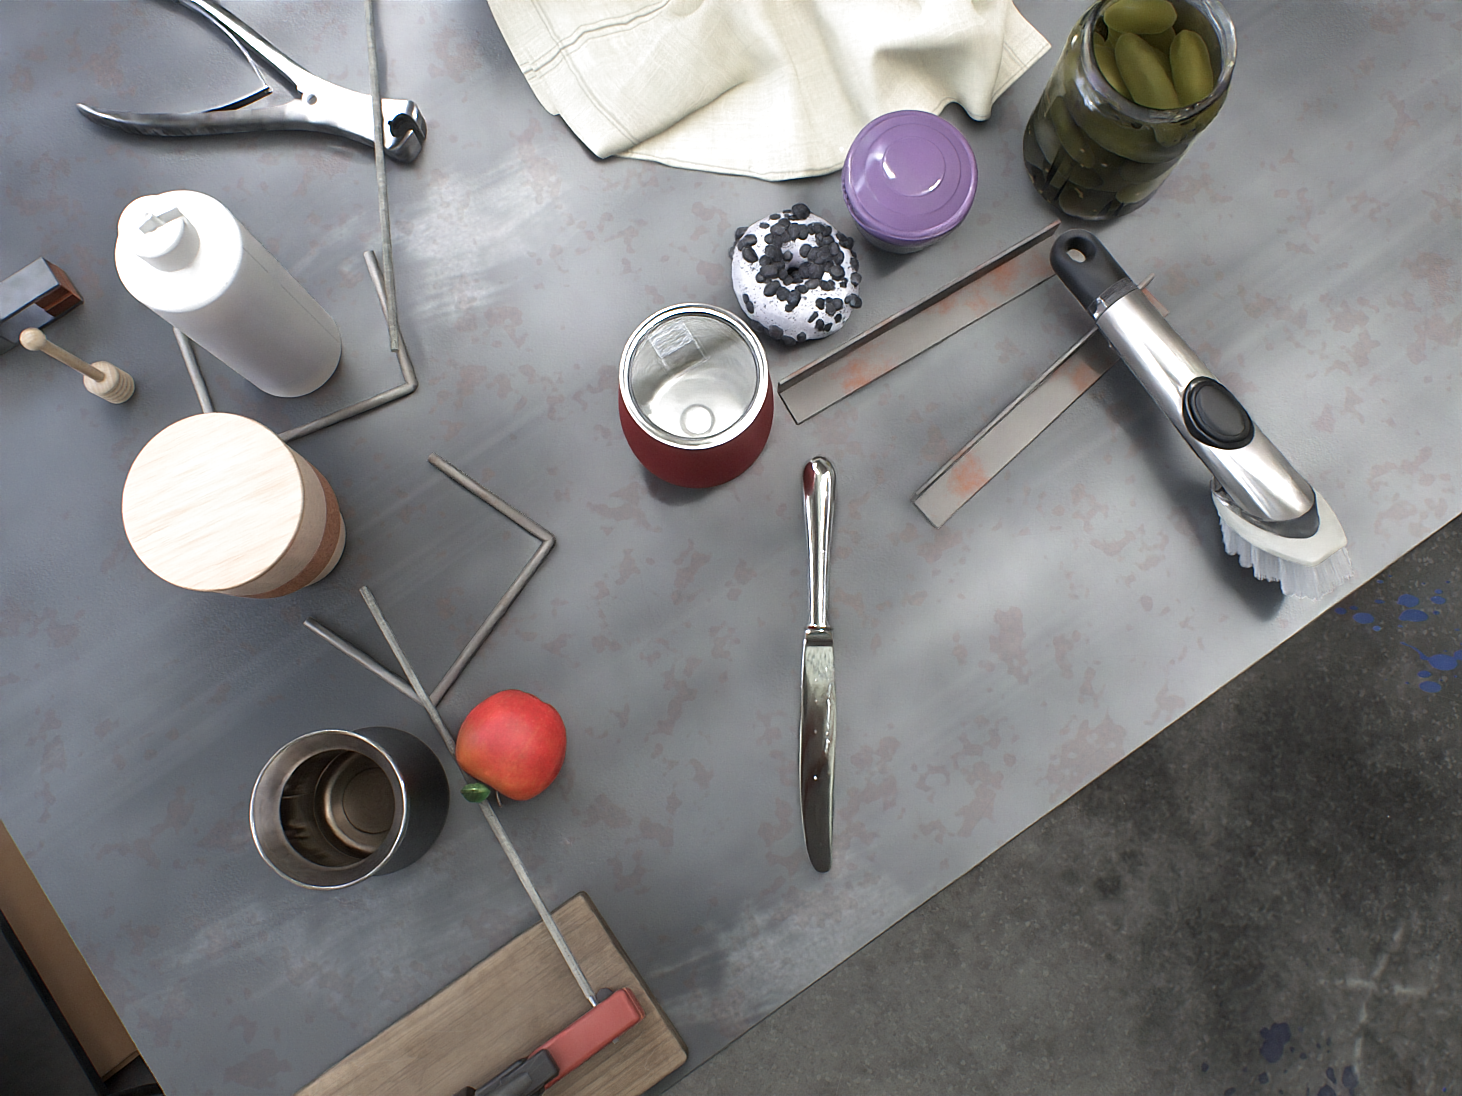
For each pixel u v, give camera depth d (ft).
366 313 2.834
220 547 2.309
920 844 2.686
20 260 2.845
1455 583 5.581
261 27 2.924
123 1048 4.850
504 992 2.570
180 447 2.334
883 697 2.727
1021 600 2.757
